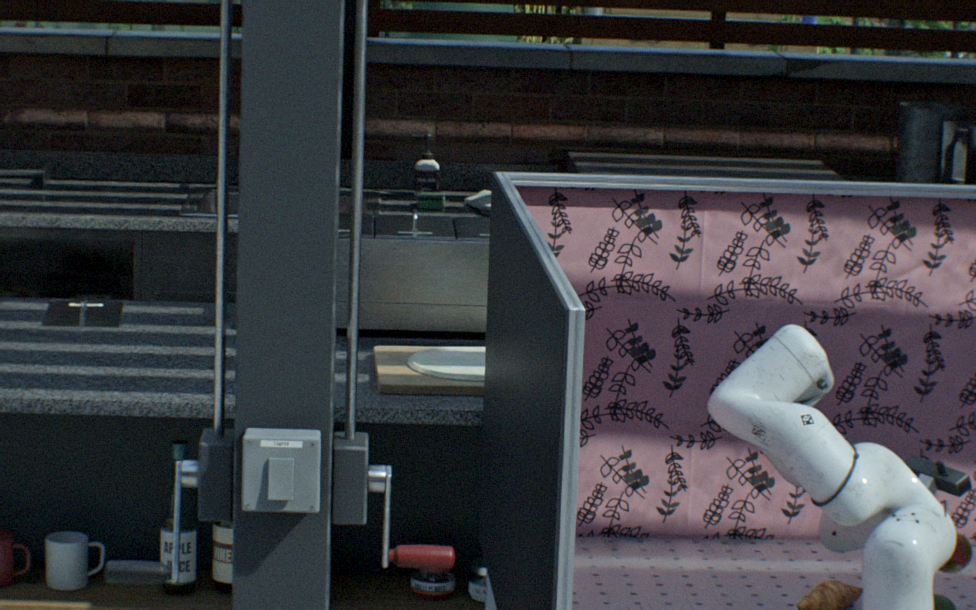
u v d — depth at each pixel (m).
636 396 4.354
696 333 4.340
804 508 4.416
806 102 7.181
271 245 2.967
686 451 4.380
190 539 4.616
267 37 2.919
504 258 3.963
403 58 7.075
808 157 7.215
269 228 2.963
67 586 4.629
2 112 7.085
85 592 4.632
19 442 4.739
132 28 12.658
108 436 4.745
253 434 2.975
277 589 3.049
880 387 4.383
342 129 7.237
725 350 4.350
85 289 6.925
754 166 6.919
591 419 4.356
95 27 14.033
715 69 7.120
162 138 7.120
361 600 4.655
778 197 4.304
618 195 4.283
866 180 7.208
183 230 6.457
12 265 7.155
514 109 7.148
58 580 4.627
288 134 2.942
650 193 4.286
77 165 7.100
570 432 3.101
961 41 7.256
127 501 4.771
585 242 4.294
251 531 3.034
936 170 6.864
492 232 4.217
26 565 4.647
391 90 7.125
